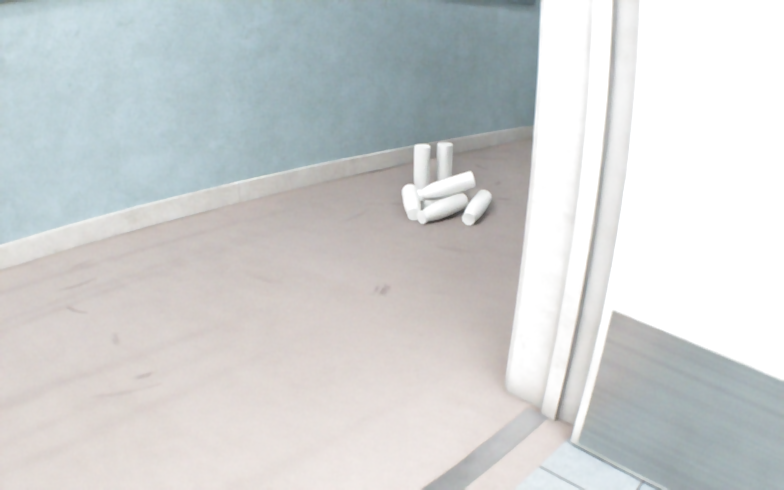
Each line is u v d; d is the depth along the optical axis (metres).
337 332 1.089
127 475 0.670
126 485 0.650
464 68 2.485
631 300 0.649
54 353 0.933
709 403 0.582
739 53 0.464
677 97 0.538
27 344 0.948
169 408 0.829
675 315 0.603
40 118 1.258
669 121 0.554
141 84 1.465
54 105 1.279
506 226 1.681
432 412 0.862
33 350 0.932
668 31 0.521
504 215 1.777
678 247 0.583
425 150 1.843
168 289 1.230
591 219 0.704
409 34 2.179
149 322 1.083
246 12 1.638
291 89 1.866
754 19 0.437
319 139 2.023
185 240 1.519
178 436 0.767
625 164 0.658
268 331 1.081
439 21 2.278
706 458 0.593
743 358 0.538
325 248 1.489
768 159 0.471
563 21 0.663
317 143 2.022
